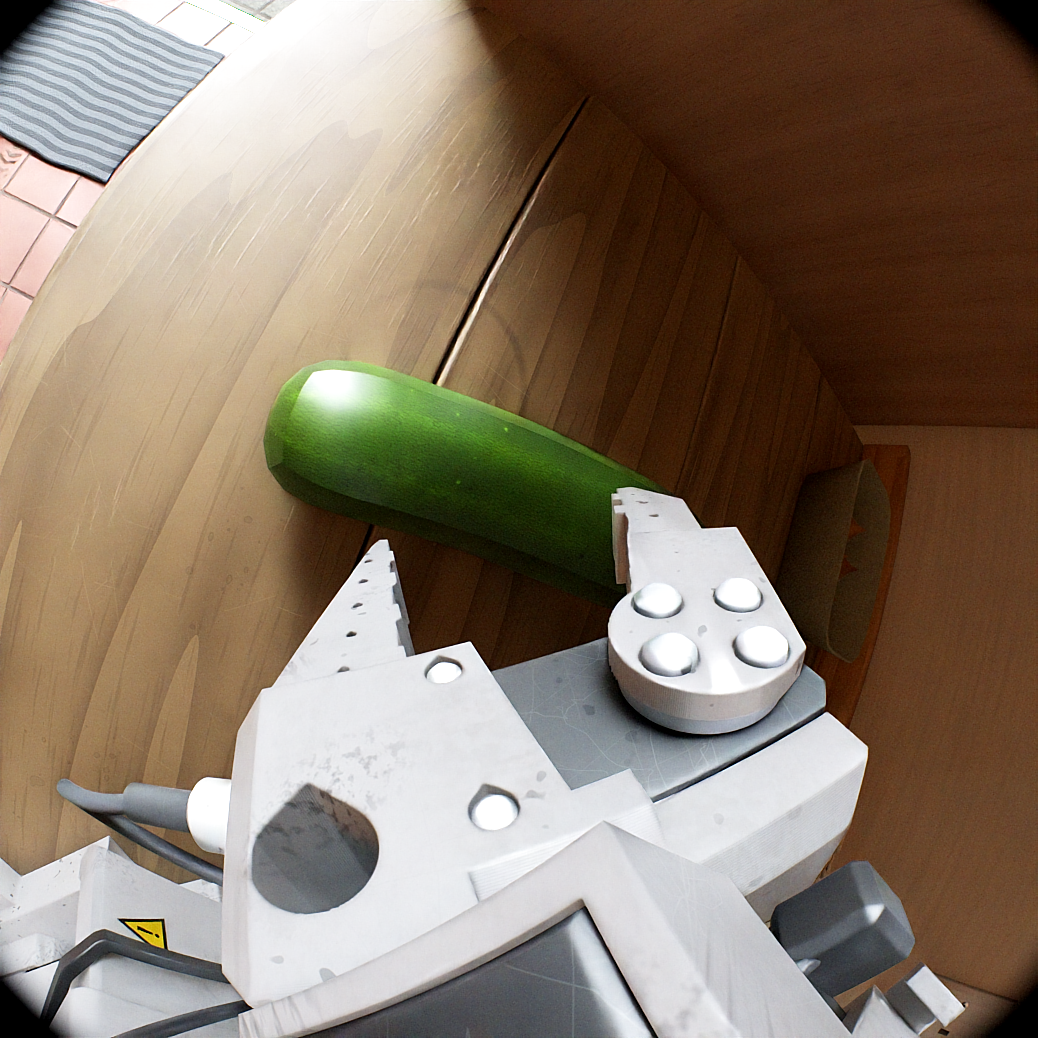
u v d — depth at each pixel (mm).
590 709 54
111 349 105
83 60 486
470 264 166
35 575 96
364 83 133
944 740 270
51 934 72
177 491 121
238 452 130
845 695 333
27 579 95
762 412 281
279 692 54
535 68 171
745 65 164
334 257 139
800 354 311
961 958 173
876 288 262
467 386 170
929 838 244
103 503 108
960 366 277
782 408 297
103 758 107
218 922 89
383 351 152
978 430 323
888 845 266
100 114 558
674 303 229
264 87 114
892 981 201
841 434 362
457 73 152
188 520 123
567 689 58
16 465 91
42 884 81
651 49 175
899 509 351
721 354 253
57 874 86
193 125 104
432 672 57
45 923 72
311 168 129
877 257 238
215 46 659
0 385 85
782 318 294
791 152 202
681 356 234
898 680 319
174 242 110
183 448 121
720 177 242
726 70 171
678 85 191
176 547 121
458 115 155
